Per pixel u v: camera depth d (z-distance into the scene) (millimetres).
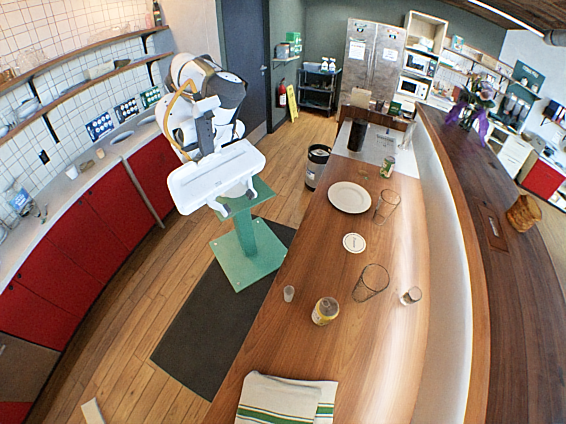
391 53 2138
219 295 1395
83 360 887
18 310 529
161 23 1272
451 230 594
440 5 1570
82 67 964
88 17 756
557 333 176
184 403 857
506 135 2010
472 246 423
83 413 592
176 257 1607
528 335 212
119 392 807
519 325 238
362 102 1575
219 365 1057
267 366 485
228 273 1508
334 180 1030
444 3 1511
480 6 1046
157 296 1360
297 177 2307
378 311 584
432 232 747
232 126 877
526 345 199
